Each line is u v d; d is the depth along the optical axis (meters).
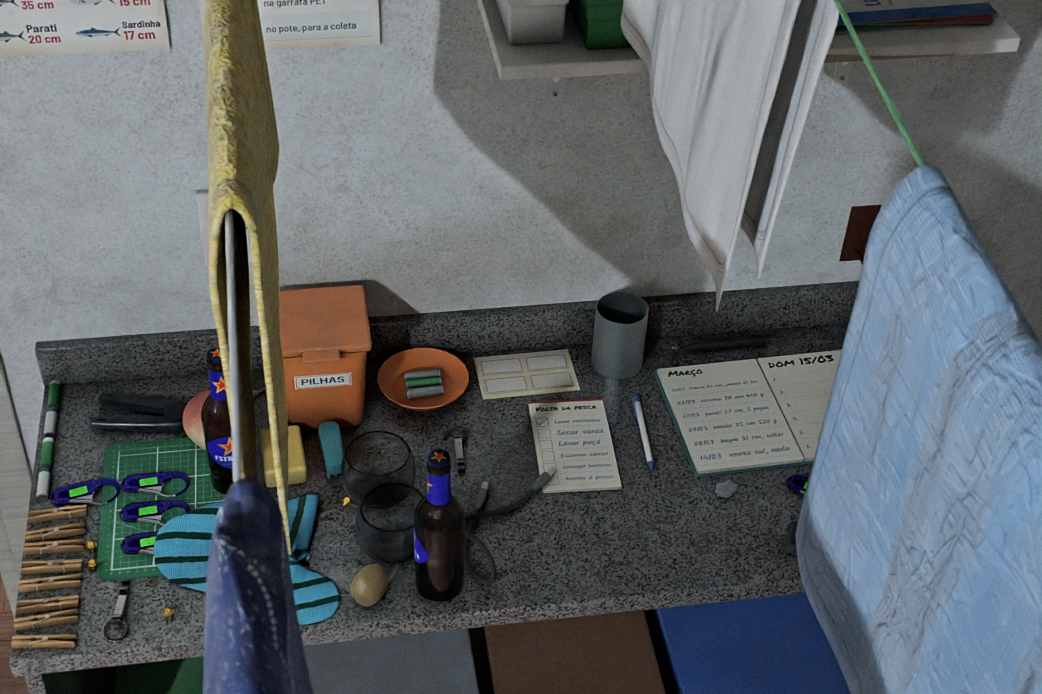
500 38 1.654
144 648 1.730
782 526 1.908
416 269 2.053
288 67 1.813
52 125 1.816
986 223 2.163
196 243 1.966
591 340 2.168
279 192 1.933
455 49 1.833
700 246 1.293
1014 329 0.758
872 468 0.916
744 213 1.259
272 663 0.633
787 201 2.077
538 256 2.072
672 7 1.305
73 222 1.914
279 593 0.669
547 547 1.867
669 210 2.054
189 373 2.089
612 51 1.640
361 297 1.982
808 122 1.992
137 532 1.861
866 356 0.907
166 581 1.805
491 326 2.119
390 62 1.831
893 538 0.895
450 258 2.050
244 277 1.200
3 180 1.857
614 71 1.634
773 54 1.067
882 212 0.868
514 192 1.992
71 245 1.937
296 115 1.860
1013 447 0.734
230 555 0.659
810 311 2.198
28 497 2.214
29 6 1.701
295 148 1.892
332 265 2.026
